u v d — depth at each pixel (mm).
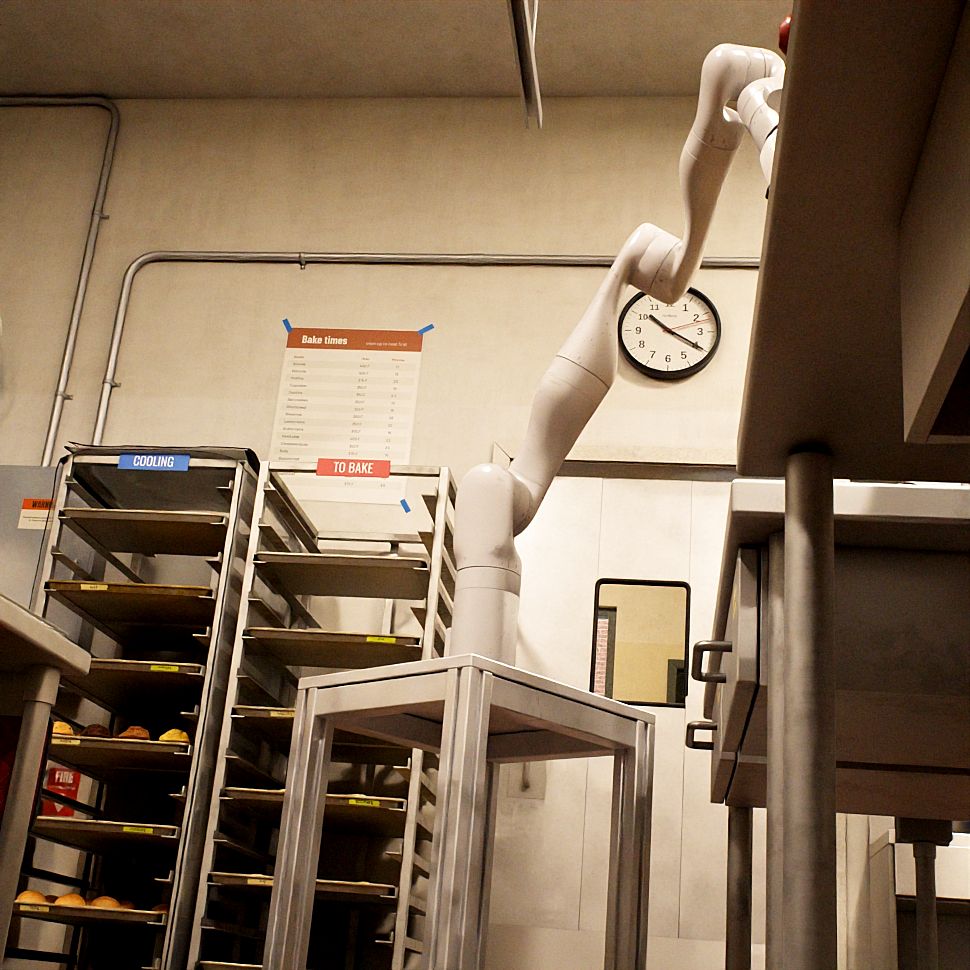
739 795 2061
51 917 3613
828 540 1179
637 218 4724
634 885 1833
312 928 4014
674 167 4778
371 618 4327
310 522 4267
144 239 4927
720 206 4702
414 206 4845
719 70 1804
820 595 1158
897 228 872
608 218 4737
